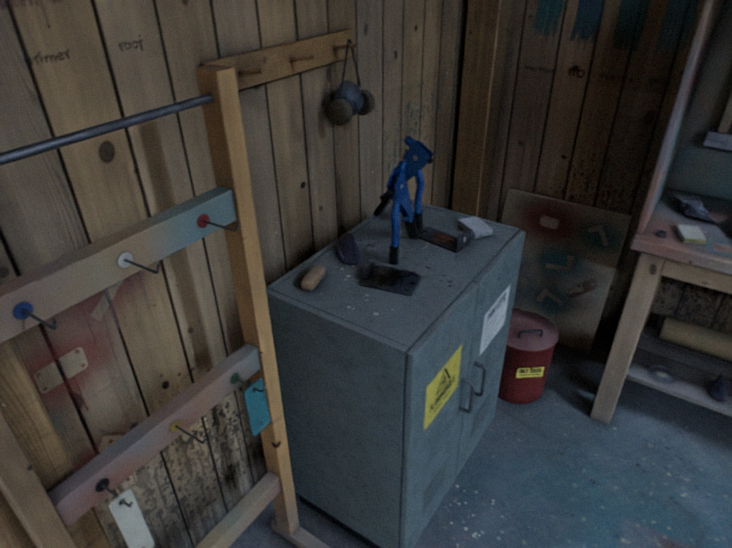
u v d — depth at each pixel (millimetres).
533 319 2244
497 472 1991
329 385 1416
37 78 952
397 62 1907
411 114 2101
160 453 1499
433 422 1449
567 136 2298
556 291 2550
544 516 1839
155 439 1112
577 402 2279
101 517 1383
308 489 1771
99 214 1129
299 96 1534
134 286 1254
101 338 1221
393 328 1255
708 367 2130
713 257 1617
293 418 1608
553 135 2330
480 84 2265
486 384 1832
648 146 2138
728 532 1782
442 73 2209
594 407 2168
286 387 1547
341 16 1581
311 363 1416
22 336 1070
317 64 1523
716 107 1841
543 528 1803
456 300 1350
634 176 2219
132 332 1292
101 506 1376
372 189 2024
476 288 1410
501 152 2504
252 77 1337
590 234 2402
